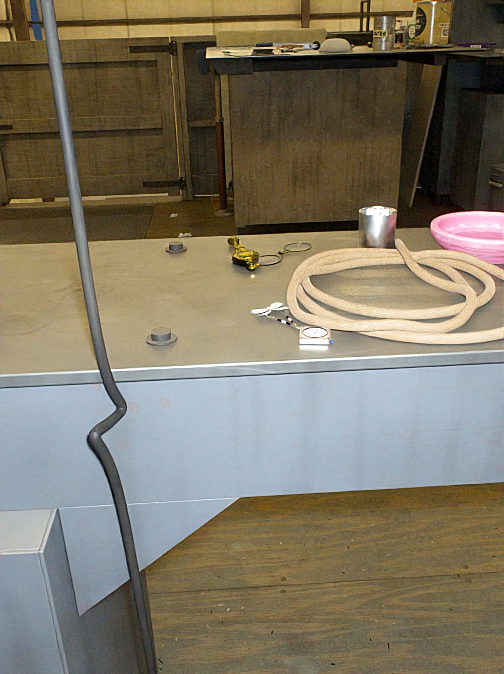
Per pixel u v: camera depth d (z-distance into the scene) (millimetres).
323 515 1646
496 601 1388
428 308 598
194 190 4794
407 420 556
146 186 4672
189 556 1531
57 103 425
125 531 553
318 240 797
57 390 525
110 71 4374
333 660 1270
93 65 4353
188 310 609
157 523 587
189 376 513
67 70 4357
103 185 4656
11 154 4562
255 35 4277
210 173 4769
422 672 1241
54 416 535
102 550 597
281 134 3583
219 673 1251
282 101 3511
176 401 536
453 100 4081
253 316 592
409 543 1550
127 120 4481
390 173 3706
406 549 1532
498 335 530
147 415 540
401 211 4293
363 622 1348
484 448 573
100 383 525
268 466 568
